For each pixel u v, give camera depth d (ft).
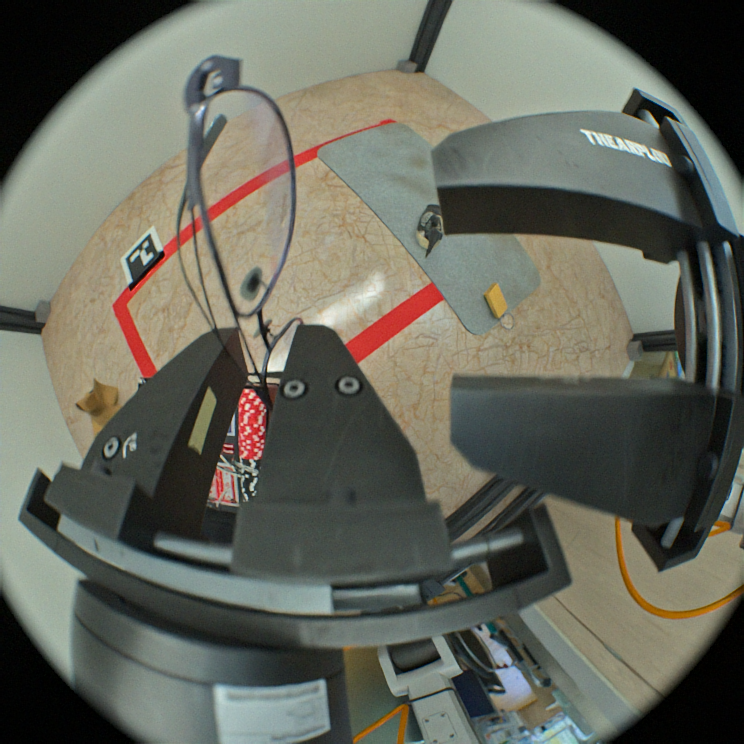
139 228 0.930
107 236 0.880
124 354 0.977
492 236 1.210
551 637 1.534
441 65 0.929
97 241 0.864
